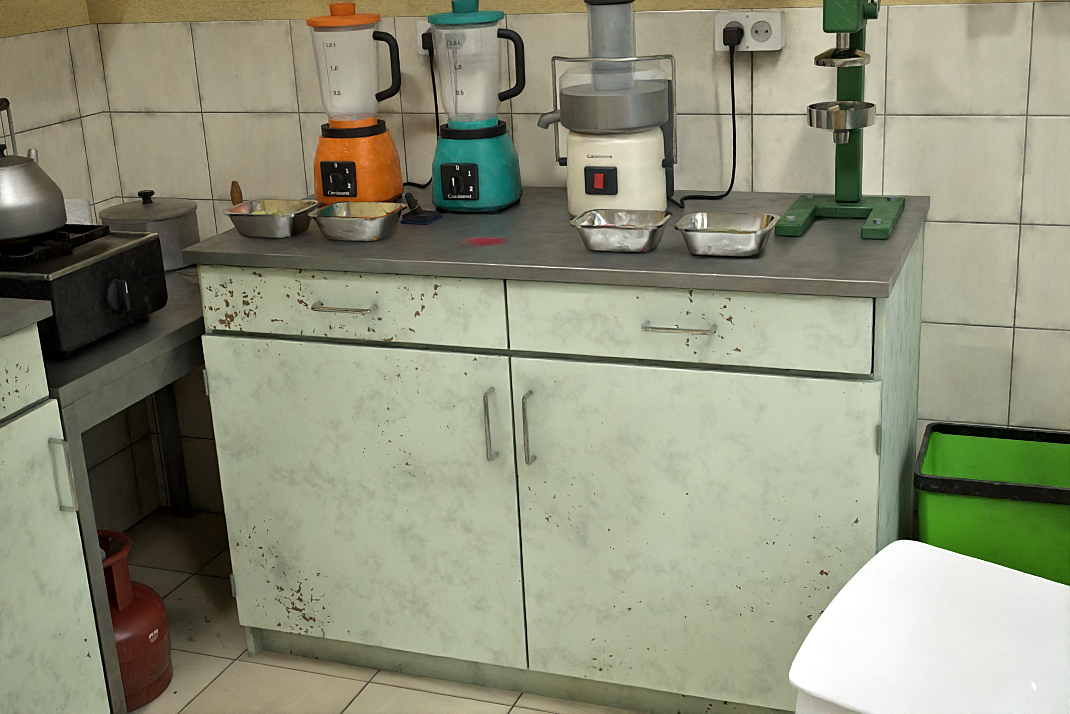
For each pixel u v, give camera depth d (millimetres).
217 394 2572
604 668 2455
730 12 2589
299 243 2483
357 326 2416
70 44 3078
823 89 2597
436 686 2633
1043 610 1903
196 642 2841
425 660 2654
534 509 2403
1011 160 2517
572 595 2431
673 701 2482
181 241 2950
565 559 2413
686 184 2750
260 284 2461
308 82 2981
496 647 2525
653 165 2469
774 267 2158
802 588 2266
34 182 2436
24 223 2414
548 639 2478
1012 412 2660
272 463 2577
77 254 2469
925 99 2537
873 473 2160
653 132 2463
